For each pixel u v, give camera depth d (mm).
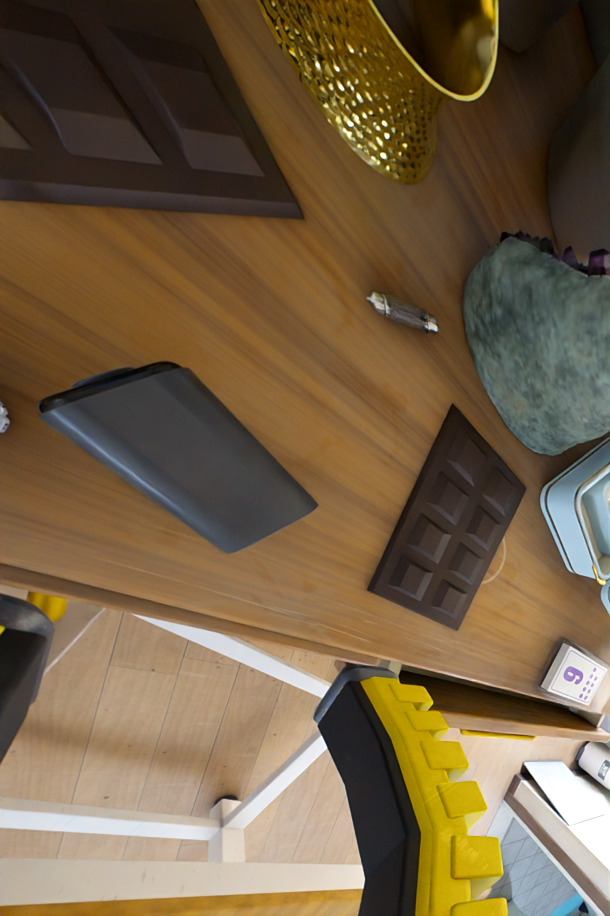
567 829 1322
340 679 74
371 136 119
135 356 109
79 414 73
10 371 96
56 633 299
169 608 144
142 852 689
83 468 111
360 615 190
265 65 104
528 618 286
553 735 414
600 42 162
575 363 149
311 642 187
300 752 728
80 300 99
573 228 170
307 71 107
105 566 122
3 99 81
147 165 96
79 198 93
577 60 156
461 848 62
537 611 291
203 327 116
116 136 91
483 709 335
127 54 88
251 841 836
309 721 814
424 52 122
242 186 108
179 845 730
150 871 192
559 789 1539
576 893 3164
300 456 146
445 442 181
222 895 206
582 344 142
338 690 75
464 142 142
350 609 186
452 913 53
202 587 142
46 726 534
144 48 89
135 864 190
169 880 195
